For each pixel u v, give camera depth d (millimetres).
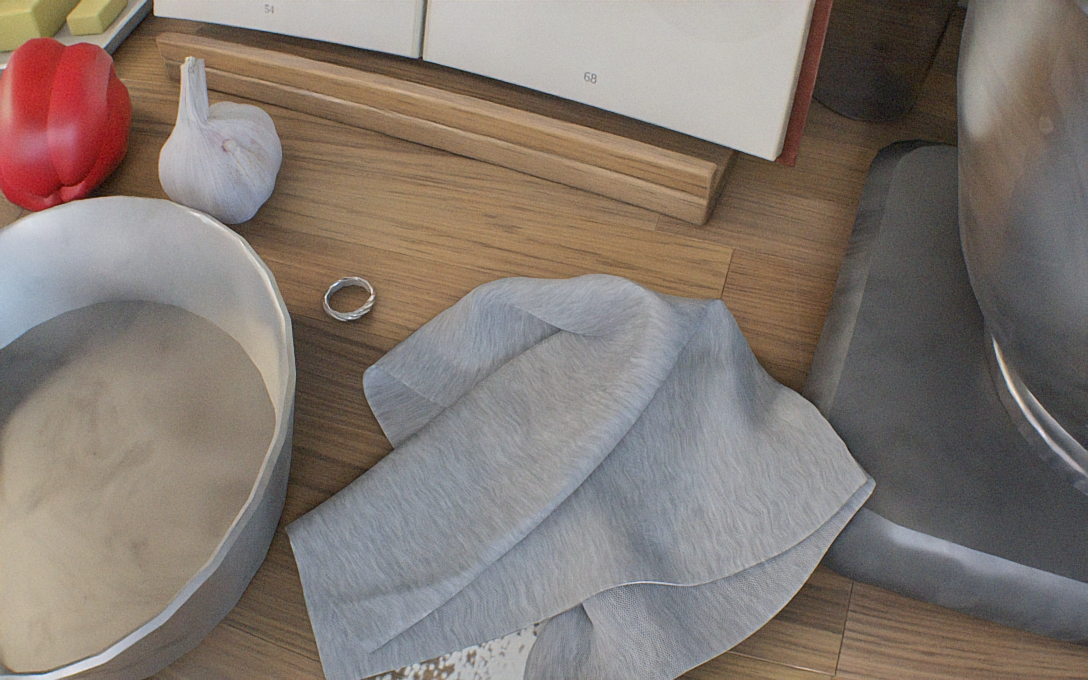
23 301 339
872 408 282
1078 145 169
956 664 260
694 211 374
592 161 378
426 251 375
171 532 288
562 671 258
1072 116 168
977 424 277
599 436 282
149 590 274
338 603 269
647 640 255
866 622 272
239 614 278
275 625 275
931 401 283
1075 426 218
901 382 288
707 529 284
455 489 291
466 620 275
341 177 406
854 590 279
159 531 288
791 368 335
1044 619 243
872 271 318
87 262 343
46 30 489
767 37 340
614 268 367
